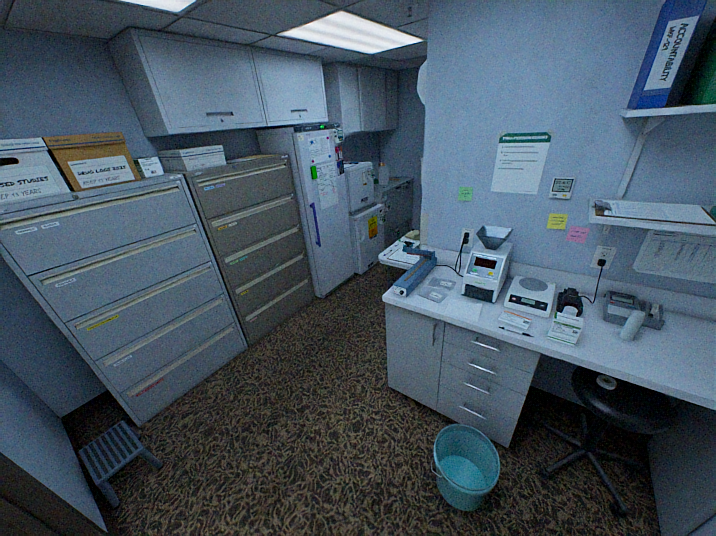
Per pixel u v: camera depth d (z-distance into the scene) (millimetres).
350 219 3233
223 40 1869
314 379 2178
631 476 1453
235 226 2180
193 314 2088
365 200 3346
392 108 3799
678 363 999
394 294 1541
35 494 1015
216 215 2038
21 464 1053
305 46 2187
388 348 1756
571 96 1139
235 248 2224
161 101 1678
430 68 1389
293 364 2335
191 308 2047
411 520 1369
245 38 1871
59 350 1858
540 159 1290
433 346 1516
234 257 2245
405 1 1517
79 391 1996
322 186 2672
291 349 2495
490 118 1334
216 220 2046
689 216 950
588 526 1296
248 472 1623
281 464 1647
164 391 2027
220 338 2303
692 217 940
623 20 979
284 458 1676
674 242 1150
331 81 2933
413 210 4490
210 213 1999
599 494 1398
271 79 2218
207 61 1827
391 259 2275
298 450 1710
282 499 1491
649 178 1112
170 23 1533
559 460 1456
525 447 1618
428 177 1642
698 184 1044
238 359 2439
